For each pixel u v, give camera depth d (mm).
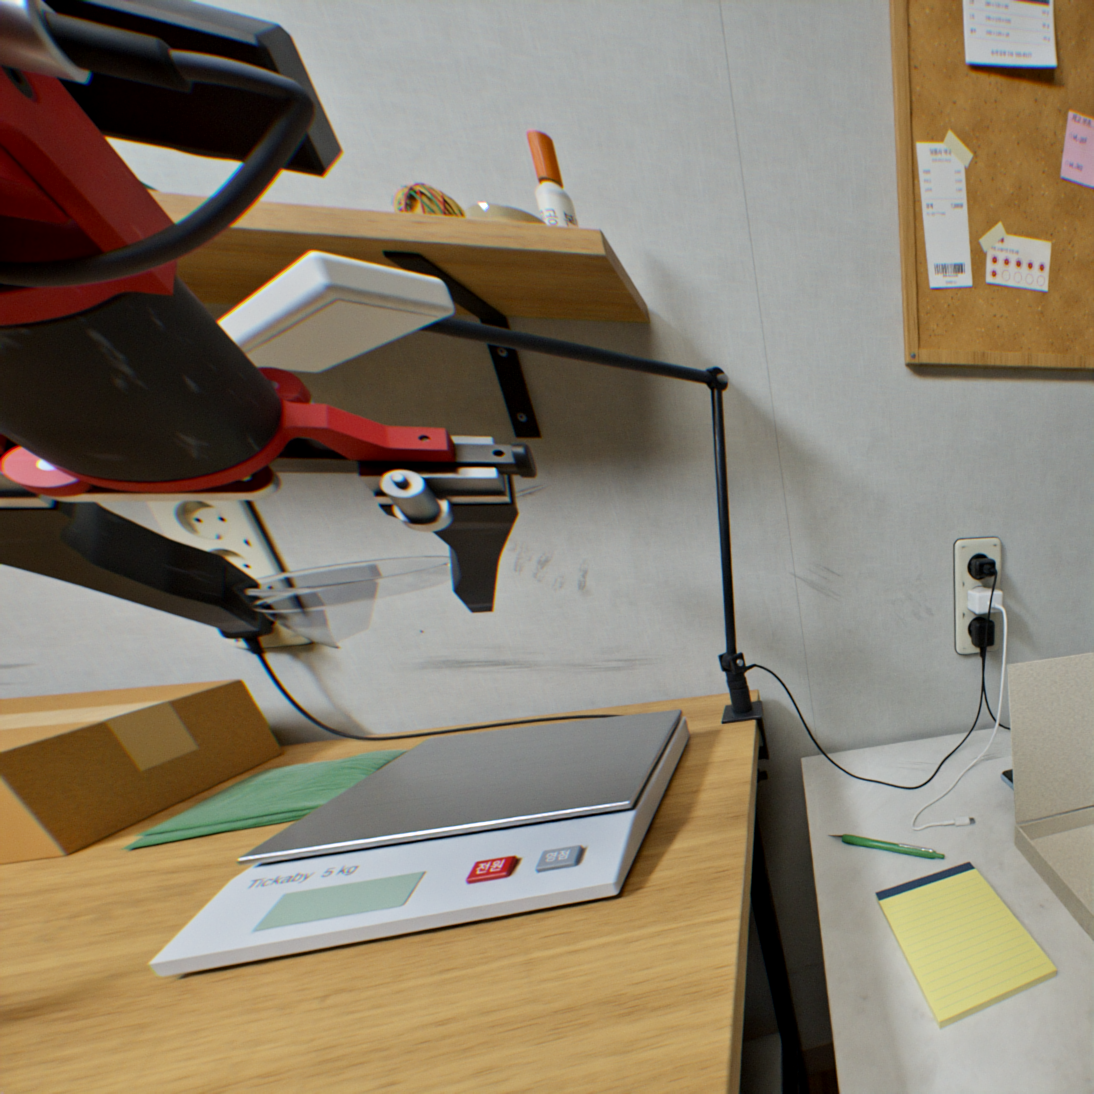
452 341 527
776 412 628
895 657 786
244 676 578
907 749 800
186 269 409
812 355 617
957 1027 374
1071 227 633
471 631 622
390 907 312
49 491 144
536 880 331
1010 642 831
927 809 641
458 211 442
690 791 467
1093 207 632
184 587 203
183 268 408
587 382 568
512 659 645
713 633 700
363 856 343
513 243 397
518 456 200
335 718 616
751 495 653
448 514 196
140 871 385
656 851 386
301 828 359
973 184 591
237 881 324
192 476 151
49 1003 279
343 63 446
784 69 522
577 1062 239
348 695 612
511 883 328
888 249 600
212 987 285
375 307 256
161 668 556
